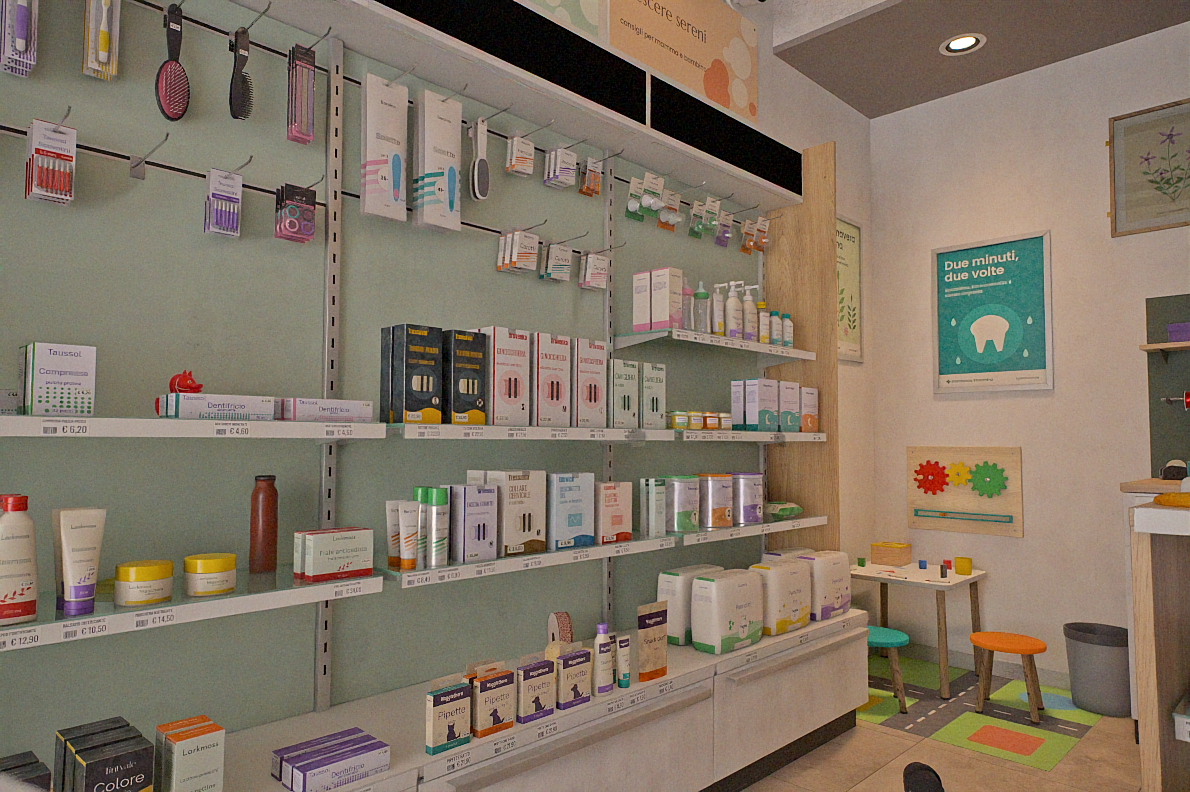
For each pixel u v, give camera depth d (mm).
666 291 2367
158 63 1573
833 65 3421
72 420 1196
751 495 2592
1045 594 3351
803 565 2562
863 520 3794
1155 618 1019
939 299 3704
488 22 1946
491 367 1815
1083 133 3322
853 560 3704
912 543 3752
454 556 1755
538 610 2247
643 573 2585
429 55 1910
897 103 3803
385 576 1649
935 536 3678
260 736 1608
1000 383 3502
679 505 2338
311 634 1759
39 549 1406
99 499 1473
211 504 1614
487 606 2116
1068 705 3079
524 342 1886
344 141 1857
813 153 3039
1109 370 3220
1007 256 3503
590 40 2212
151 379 1542
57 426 1182
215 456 1623
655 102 2413
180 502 1573
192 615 1308
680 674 2035
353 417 1552
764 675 2254
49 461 1420
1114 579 3182
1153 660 1011
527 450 2237
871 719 2892
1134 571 1028
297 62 1714
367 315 1884
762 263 3150
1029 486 3408
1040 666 3355
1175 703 1094
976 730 2797
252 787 1375
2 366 1376
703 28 2938
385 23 1767
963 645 3574
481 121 2082
